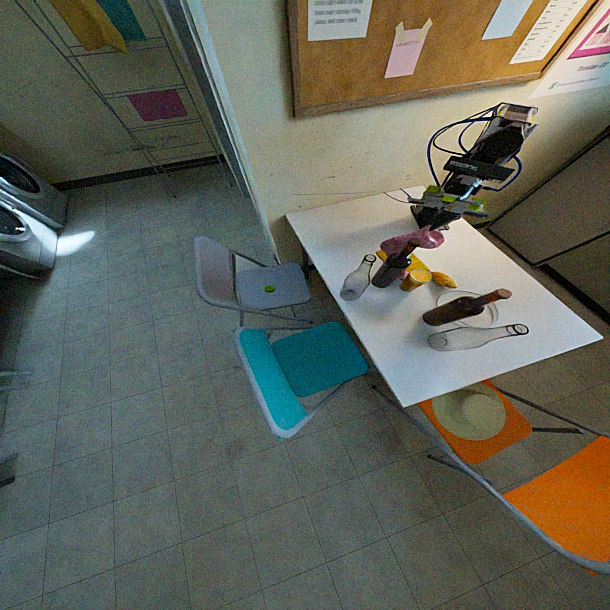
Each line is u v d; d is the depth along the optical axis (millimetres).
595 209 1241
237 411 1242
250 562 955
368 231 946
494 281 811
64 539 1001
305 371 943
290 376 934
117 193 2225
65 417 1244
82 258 1814
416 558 952
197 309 1563
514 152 394
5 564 966
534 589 903
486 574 926
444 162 994
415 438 1164
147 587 926
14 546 993
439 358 678
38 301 1620
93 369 1372
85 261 1798
